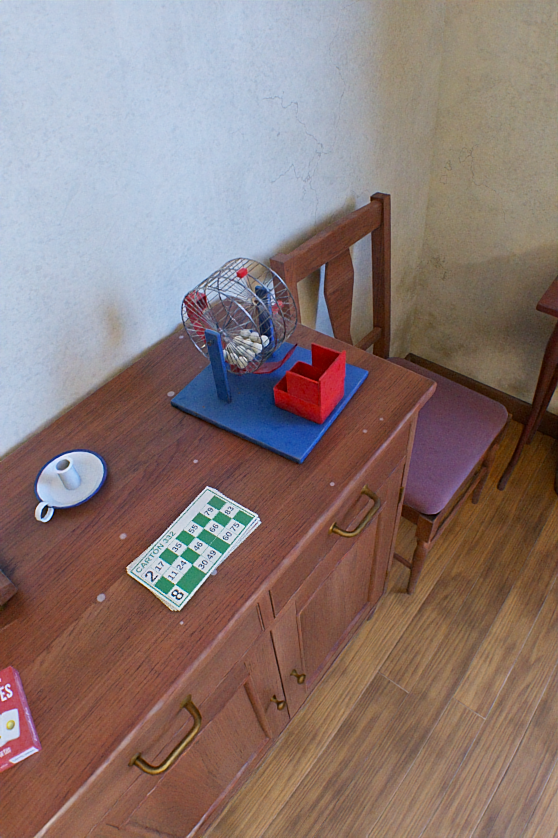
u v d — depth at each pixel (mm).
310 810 1193
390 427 814
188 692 647
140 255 896
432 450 1354
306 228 1247
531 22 1200
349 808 1191
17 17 570
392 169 1449
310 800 1209
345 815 1180
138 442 824
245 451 798
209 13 779
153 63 748
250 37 865
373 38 1128
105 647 601
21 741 510
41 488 758
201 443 815
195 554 676
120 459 802
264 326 861
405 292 1890
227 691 762
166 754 676
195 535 696
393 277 1755
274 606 758
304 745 1299
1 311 735
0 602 621
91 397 903
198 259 1011
